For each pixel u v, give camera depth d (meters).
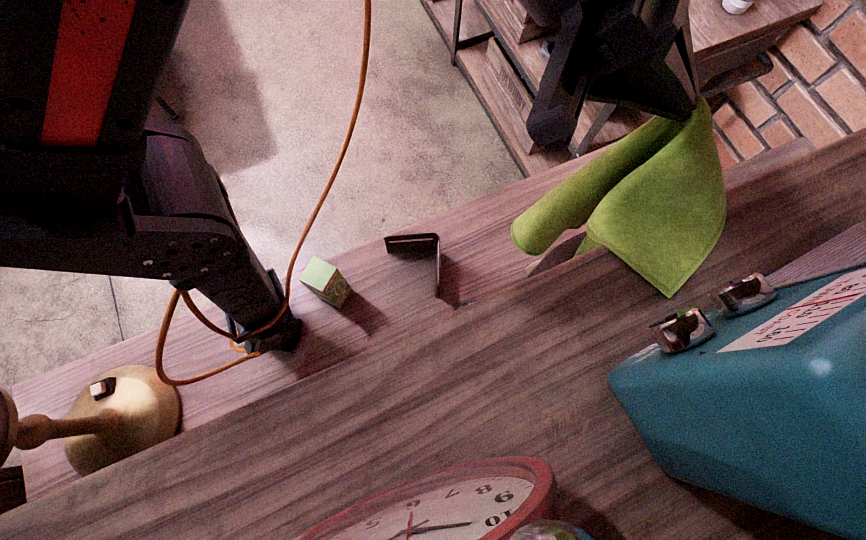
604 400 0.211
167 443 0.199
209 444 0.200
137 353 0.569
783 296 0.165
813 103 0.915
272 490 0.194
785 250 0.241
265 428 0.203
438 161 1.555
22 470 0.572
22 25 0.117
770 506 0.135
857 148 0.266
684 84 0.184
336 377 0.211
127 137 0.165
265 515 0.191
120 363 0.564
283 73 1.666
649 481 0.200
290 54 1.698
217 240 0.232
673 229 0.241
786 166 0.260
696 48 0.774
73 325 1.322
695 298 0.230
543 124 0.140
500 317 0.224
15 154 0.147
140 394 0.529
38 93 0.135
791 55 0.915
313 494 0.194
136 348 0.571
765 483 0.131
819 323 0.114
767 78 0.983
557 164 1.461
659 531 0.193
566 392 0.212
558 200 0.279
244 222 1.453
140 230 0.196
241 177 1.510
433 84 1.670
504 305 0.226
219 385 0.558
